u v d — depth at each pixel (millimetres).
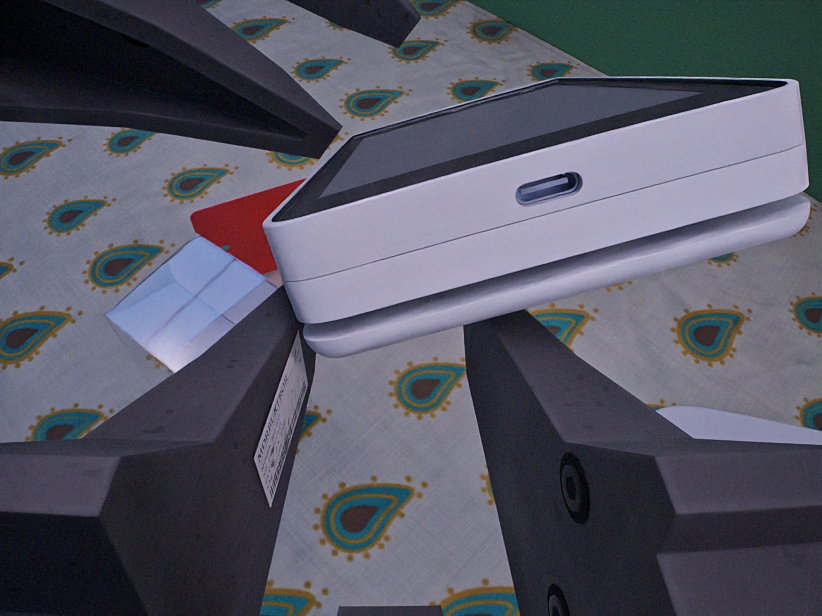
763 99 80
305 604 416
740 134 82
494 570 434
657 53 686
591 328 549
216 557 76
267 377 91
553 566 81
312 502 456
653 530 53
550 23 764
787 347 545
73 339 522
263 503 94
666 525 51
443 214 85
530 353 93
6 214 598
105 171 634
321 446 480
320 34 778
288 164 646
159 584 60
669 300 569
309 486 462
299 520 448
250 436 86
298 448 478
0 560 51
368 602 419
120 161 642
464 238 86
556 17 752
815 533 52
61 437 473
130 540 53
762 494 50
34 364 507
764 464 53
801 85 590
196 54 104
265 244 536
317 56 751
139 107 118
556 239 86
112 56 115
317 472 469
